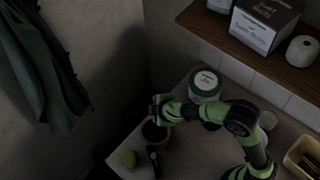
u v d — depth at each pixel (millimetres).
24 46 843
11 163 1366
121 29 1443
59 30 1143
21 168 1445
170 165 1159
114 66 1576
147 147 1097
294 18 802
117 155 1189
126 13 1405
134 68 1755
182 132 1226
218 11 928
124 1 1346
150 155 1065
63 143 1610
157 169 1055
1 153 1277
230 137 1207
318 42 799
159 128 1235
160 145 1142
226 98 1299
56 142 1553
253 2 817
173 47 1530
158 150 1177
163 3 1338
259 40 829
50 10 1060
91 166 2050
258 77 1218
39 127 1376
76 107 1164
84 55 1337
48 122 1286
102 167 1794
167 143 1185
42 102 1009
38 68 913
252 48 870
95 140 1881
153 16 1465
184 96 1314
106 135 1964
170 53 1592
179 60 1577
